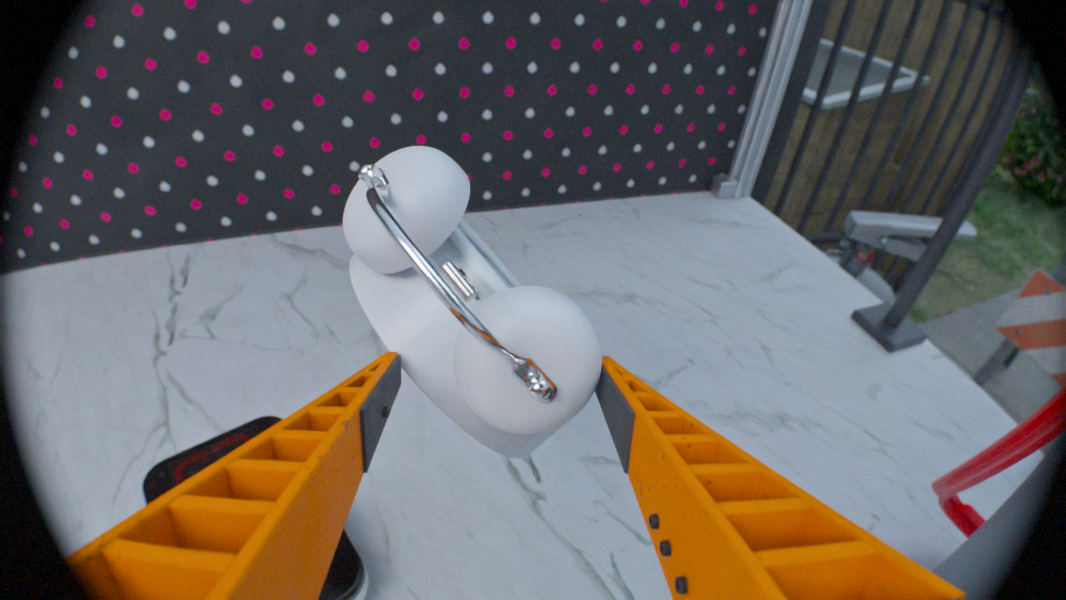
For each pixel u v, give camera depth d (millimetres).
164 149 459
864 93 1396
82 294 445
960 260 2054
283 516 69
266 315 445
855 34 1833
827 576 65
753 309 504
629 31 541
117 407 345
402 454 341
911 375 438
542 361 136
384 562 280
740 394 408
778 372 432
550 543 298
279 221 550
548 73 544
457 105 535
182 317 433
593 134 610
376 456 338
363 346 423
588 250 573
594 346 143
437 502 315
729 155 700
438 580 275
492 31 497
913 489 338
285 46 443
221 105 454
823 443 371
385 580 272
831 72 995
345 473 101
